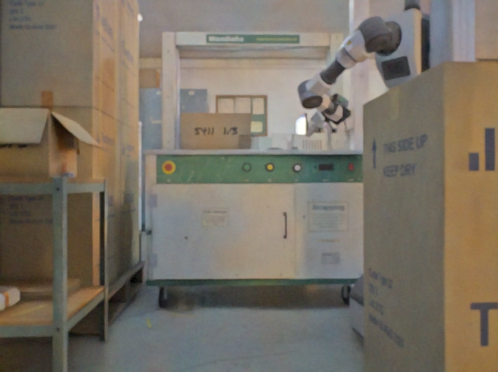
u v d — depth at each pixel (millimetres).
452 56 1586
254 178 2227
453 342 673
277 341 1770
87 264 1866
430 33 1643
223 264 2207
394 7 4547
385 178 902
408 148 796
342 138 2495
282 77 6353
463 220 675
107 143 2090
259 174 2228
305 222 2233
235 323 2000
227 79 6330
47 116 1412
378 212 942
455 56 1591
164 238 2200
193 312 2174
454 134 675
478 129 677
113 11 2209
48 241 1862
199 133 2366
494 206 678
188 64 6316
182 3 4428
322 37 2495
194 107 5855
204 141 2366
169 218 2201
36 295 1558
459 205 675
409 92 790
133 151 2653
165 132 2467
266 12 4668
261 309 2222
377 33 1625
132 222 2617
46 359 1596
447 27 1590
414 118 773
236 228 2210
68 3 1866
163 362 1566
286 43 2489
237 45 2485
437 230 694
